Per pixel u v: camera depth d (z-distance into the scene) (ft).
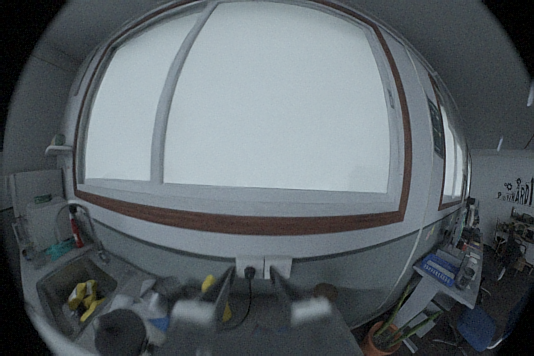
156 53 0.794
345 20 0.883
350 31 0.947
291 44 0.960
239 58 0.942
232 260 1.141
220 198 1.103
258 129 1.087
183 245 1.067
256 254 1.157
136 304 0.497
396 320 1.373
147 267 1.048
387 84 1.111
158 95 0.969
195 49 0.836
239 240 1.118
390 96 1.147
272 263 1.086
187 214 0.994
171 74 0.836
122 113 0.887
